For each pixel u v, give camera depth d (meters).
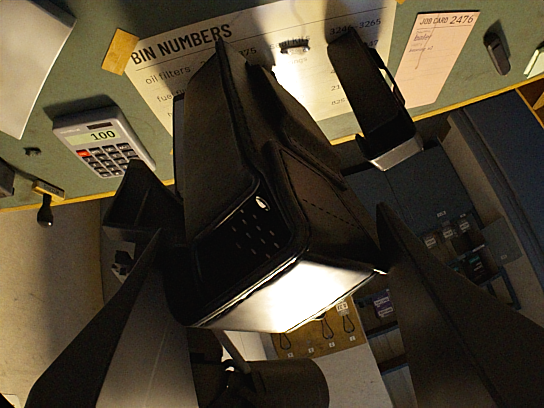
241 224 0.116
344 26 0.322
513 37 0.437
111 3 0.218
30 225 0.554
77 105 0.282
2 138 0.264
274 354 1.394
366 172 2.857
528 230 1.973
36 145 0.299
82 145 0.307
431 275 0.059
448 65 0.437
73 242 0.731
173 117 0.280
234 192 0.080
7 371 0.195
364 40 0.347
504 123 2.632
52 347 0.396
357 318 1.532
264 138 0.092
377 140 0.310
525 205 2.085
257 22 0.286
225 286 0.077
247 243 0.108
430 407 0.050
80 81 0.261
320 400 0.134
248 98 0.115
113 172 0.370
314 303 0.075
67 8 0.201
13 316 0.329
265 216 0.137
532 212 2.038
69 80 0.254
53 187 0.370
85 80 0.263
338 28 0.322
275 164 0.076
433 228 2.487
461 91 0.514
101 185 0.412
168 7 0.243
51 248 0.609
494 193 2.270
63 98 0.267
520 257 1.953
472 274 2.252
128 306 0.052
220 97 0.124
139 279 0.061
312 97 0.399
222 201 0.081
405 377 1.912
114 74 0.273
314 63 0.352
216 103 0.123
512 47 0.459
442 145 3.034
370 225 0.116
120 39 0.246
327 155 0.129
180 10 0.249
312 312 0.079
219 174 0.089
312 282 0.066
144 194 0.199
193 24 0.264
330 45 0.324
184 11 0.251
